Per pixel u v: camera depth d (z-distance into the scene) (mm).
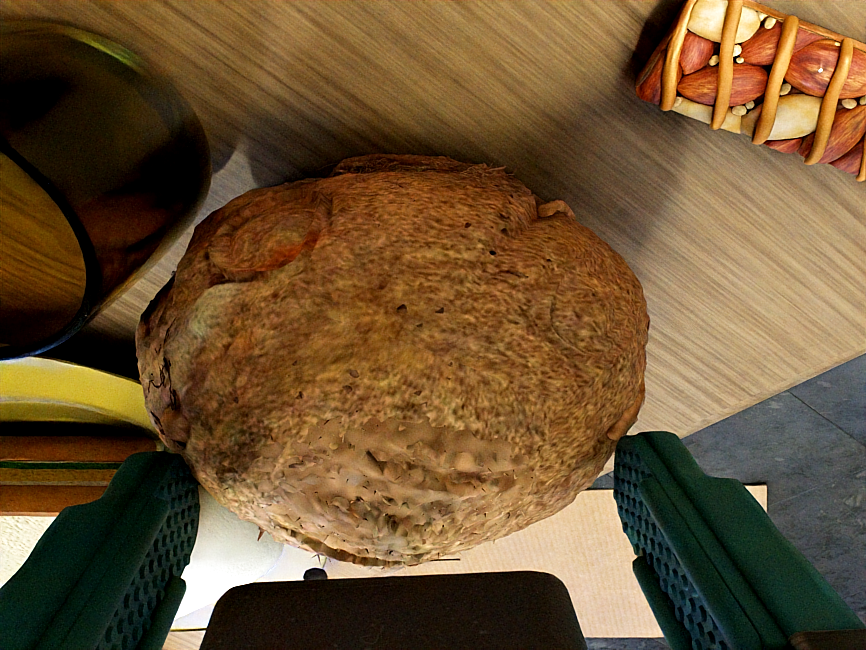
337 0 195
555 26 193
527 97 206
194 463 160
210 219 182
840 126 188
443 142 217
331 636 66
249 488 152
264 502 153
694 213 222
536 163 218
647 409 274
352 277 143
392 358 140
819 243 223
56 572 121
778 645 102
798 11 184
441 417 141
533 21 193
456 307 143
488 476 147
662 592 143
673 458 152
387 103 211
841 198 214
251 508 157
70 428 312
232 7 199
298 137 221
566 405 151
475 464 143
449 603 69
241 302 148
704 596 115
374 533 144
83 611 113
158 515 140
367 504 143
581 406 154
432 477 142
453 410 142
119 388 272
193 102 218
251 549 283
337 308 142
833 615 106
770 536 125
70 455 286
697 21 176
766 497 1559
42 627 108
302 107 215
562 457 157
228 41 205
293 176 229
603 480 1597
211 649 65
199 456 156
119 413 283
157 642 136
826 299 235
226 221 166
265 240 152
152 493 146
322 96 212
